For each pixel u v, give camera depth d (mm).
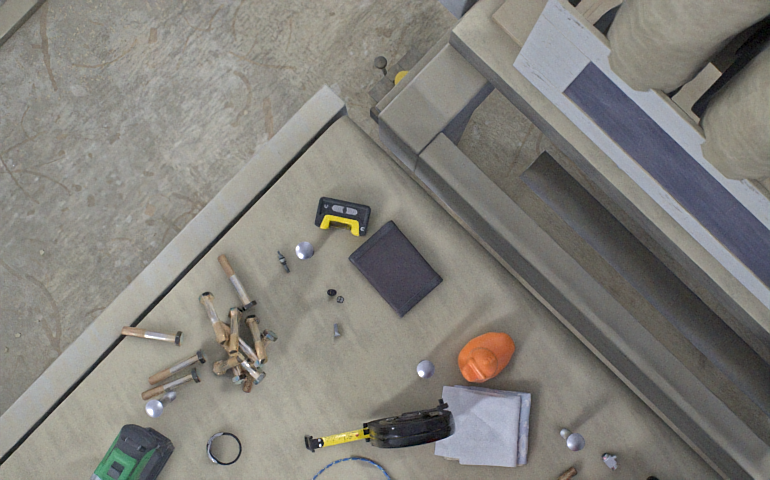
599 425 1504
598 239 1937
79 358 1531
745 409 2393
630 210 1585
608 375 1522
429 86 1635
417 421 1396
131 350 1514
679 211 1271
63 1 2461
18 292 2418
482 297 1516
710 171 1064
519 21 1540
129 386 1510
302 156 1531
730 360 1918
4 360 2408
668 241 1555
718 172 1048
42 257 2423
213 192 2430
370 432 1444
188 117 2442
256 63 2449
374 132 2438
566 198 1936
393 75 1950
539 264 1617
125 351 1514
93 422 1507
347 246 1522
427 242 1522
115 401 1509
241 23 2456
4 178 2435
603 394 1507
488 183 1625
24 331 2412
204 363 1512
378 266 1504
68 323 2413
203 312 1517
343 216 1500
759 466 1595
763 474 1595
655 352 1607
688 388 1603
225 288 1519
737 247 1517
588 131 1303
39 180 2434
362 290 1518
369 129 2438
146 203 2430
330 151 1531
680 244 1536
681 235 1536
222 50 2452
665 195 1263
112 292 2417
